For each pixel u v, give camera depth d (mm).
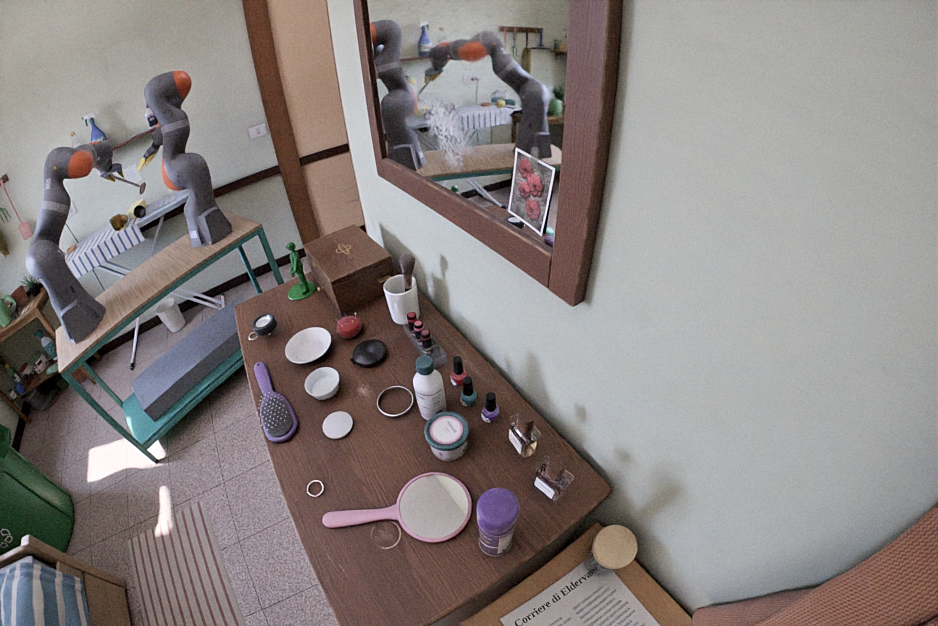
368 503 529
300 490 541
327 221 2681
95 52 1032
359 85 725
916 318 131
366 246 887
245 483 1380
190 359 1603
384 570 451
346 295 833
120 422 1573
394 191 816
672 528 455
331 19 691
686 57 205
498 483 550
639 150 287
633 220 330
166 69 1389
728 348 291
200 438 1538
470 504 515
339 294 819
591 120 290
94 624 620
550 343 550
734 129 206
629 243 347
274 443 606
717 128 217
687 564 448
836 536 217
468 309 749
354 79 734
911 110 90
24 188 1111
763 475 292
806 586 254
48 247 830
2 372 1362
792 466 257
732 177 226
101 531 1086
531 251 457
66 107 1086
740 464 316
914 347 136
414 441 611
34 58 768
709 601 423
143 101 1409
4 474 725
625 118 282
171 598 946
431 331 807
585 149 313
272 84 1842
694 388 344
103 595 761
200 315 2265
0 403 1257
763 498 297
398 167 689
